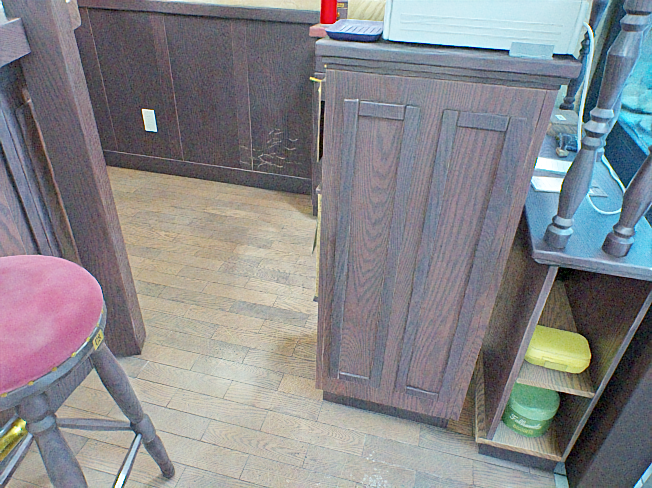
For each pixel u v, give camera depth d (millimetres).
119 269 1385
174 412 1395
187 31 2294
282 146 2495
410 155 934
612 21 1574
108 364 925
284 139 2470
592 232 976
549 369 1140
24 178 1140
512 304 1210
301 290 1901
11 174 1107
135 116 2623
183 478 1227
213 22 2239
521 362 1085
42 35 1026
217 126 2528
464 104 865
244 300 1836
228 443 1316
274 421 1381
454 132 890
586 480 1172
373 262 1104
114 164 2830
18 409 707
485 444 1286
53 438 755
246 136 2513
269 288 1904
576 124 1439
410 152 931
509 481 1250
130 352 1568
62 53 1051
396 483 1235
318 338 1283
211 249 2127
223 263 2041
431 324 1159
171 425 1358
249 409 1413
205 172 2696
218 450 1297
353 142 950
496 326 1367
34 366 665
